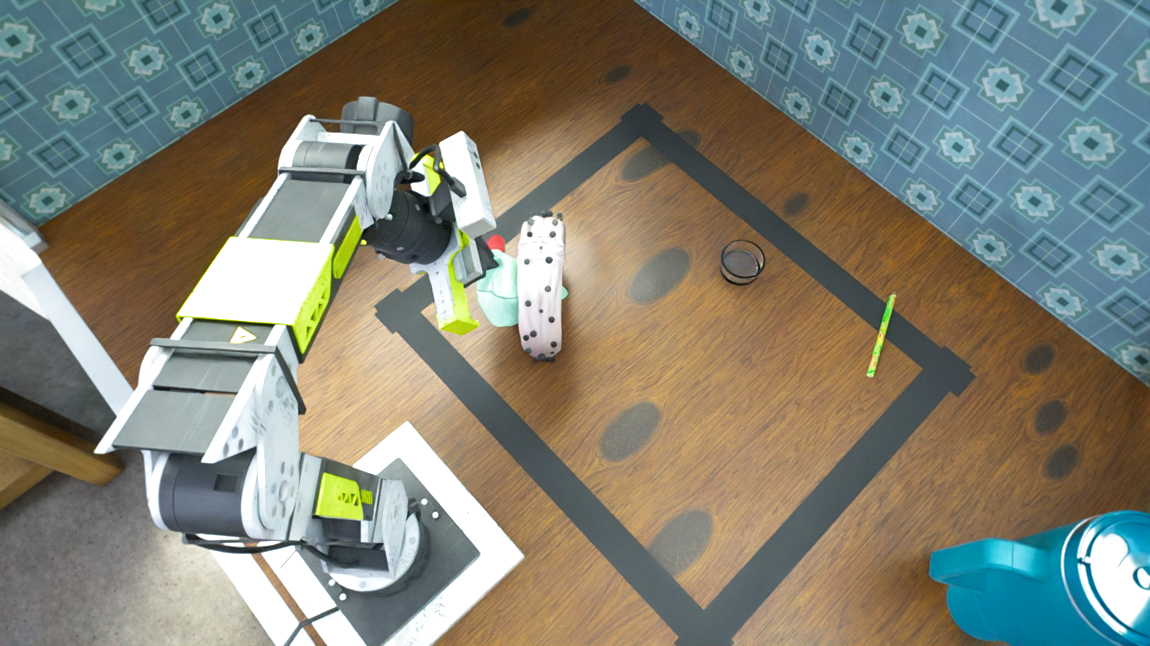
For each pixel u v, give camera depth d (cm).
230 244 48.2
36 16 82.0
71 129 93.5
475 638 77.8
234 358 41.5
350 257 52.0
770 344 91.3
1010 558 59.4
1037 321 92.2
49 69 86.8
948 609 78.5
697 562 80.7
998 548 60.0
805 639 77.4
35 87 87.1
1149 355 85.7
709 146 103.9
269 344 42.1
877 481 84.2
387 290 95.0
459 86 108.9
